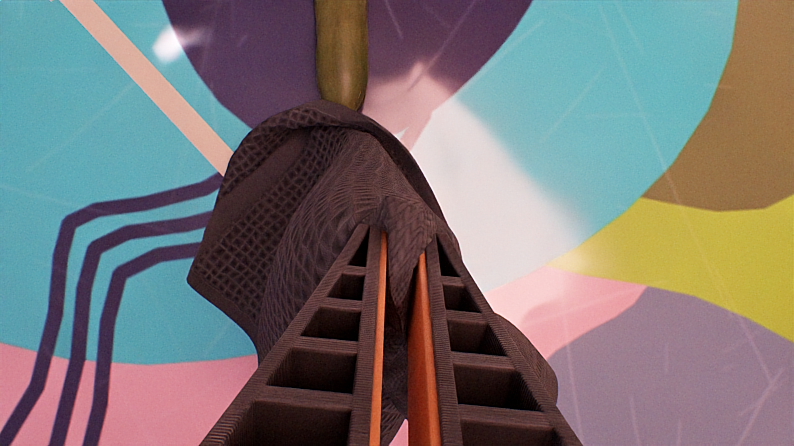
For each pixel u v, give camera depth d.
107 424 0.392
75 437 0.390
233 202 0.387
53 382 0.390
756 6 0.428
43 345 0.390
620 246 0.417
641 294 0.417
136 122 0.398
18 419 0.388
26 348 0.390
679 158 0.422
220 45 0.403
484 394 0.071
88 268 0.394
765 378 0.422
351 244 0.092
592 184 0.417
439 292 0.082
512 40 0.416
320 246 0.128
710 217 0.422
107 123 0.397
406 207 0.096
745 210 0.424
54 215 0.393
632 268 0.417
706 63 0.425
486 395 0.071
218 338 0.398
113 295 0.394
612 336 0.415
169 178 0.398
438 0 0.413
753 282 0.423
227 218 0.386
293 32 0.406
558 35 0.418
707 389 0.419
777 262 0.424
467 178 0.412
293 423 0.061
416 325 0.084
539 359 0.225
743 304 0.422
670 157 0.421
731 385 0.420
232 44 0.403
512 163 0.414
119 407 0.393
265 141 0.386
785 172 0.427
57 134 0.394
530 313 0.412
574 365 0.413
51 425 0.389
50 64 0.395
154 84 0.399
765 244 0.424
